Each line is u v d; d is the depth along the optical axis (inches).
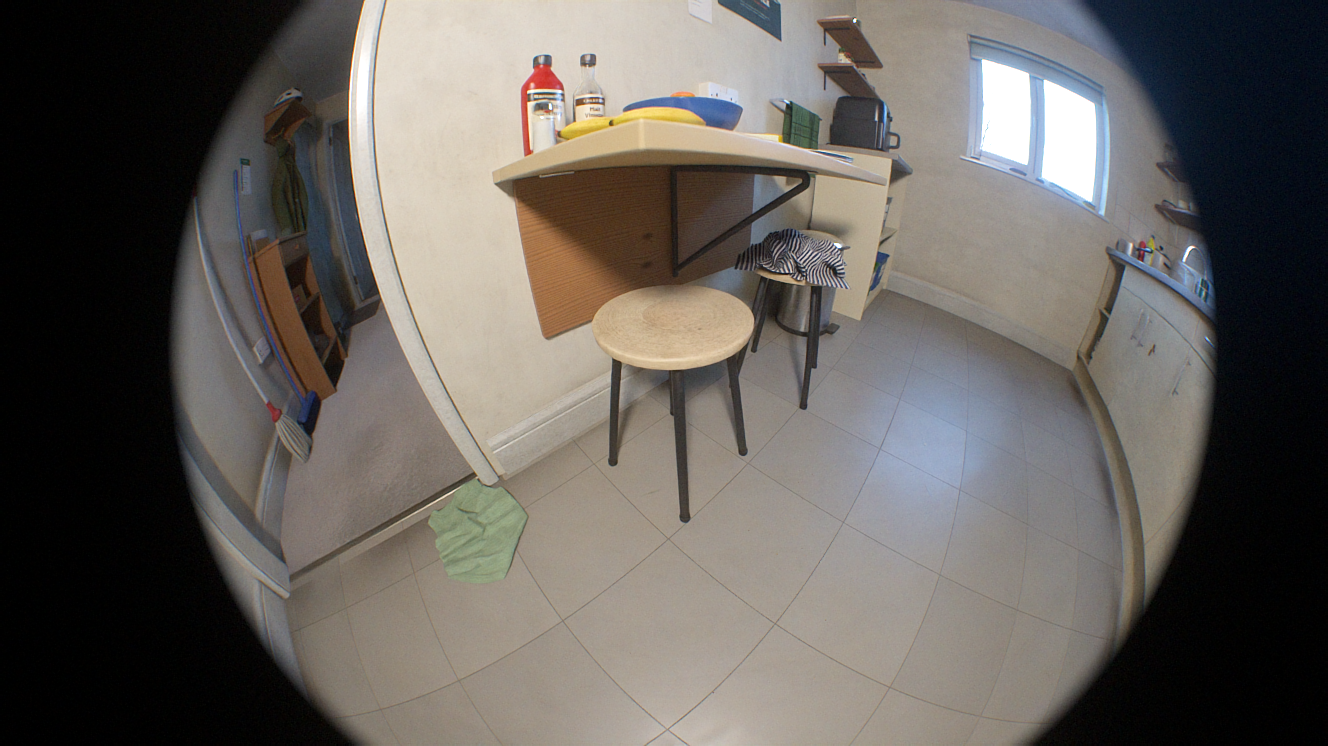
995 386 40.46
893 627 15.22
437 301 19.18
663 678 13.97
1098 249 27.77
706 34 24.97
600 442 34.20
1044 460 24.79
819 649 15.16
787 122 40.52
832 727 8.99
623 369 37.59
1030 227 42.67
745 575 21.48
